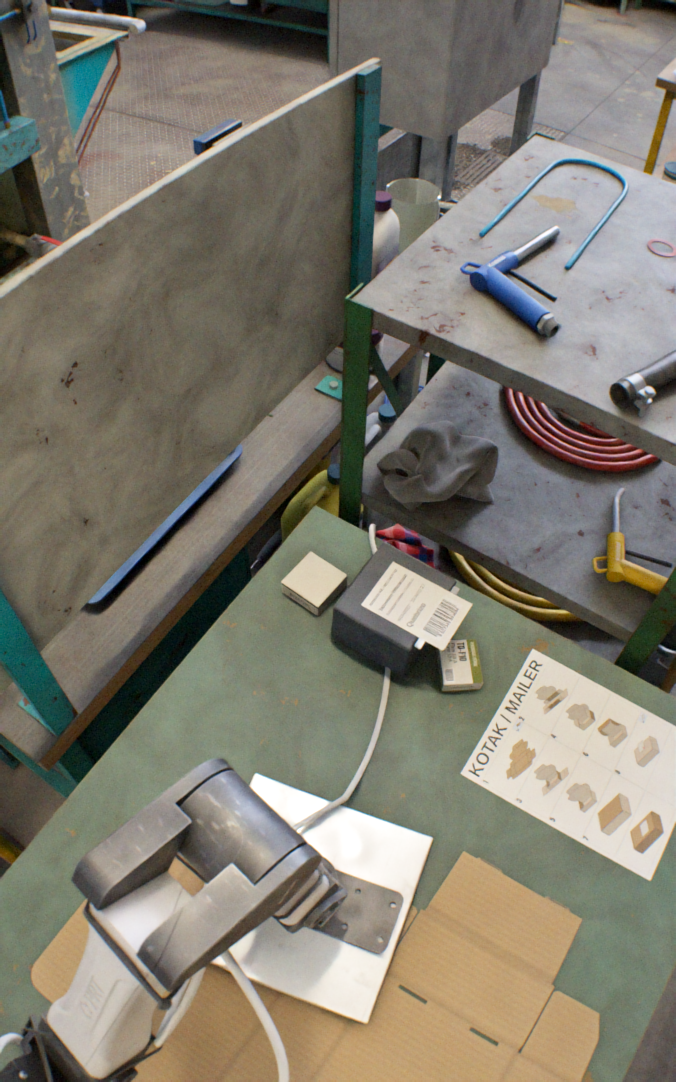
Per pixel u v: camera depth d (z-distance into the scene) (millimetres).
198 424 905
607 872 824
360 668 982
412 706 951
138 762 907
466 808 874
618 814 863
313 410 1248
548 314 891
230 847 440
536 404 1317
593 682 966
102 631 1012
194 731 931
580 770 897
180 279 746
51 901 805
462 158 3495
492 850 844
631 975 754
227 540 1098
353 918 774
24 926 787
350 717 943
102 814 868
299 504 1686
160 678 1299
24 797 1730
